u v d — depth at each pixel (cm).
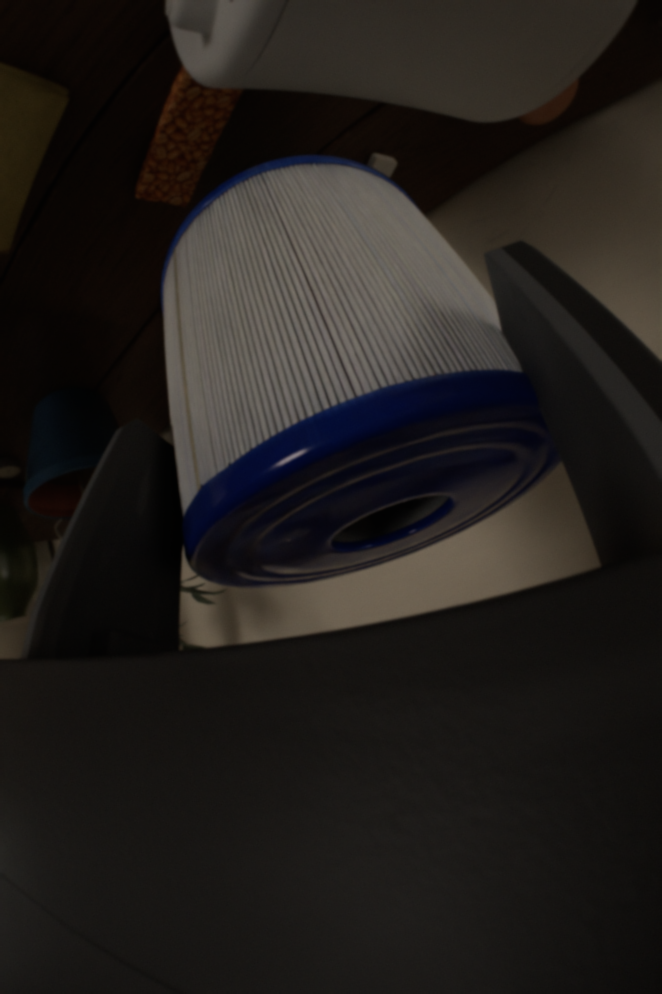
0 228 18.8
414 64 10.7
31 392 37.3
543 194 33.5
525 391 6.3
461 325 6.9
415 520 12.9
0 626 36.7
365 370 6.2
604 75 24.1
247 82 10.9
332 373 6.2
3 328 28.2
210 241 9.1
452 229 38.6
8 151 14.8
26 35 10.5
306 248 7.7
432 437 6.4
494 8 8.0
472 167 33.7
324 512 8.0
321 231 7.9
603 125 29.4
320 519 8.3
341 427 5.8
